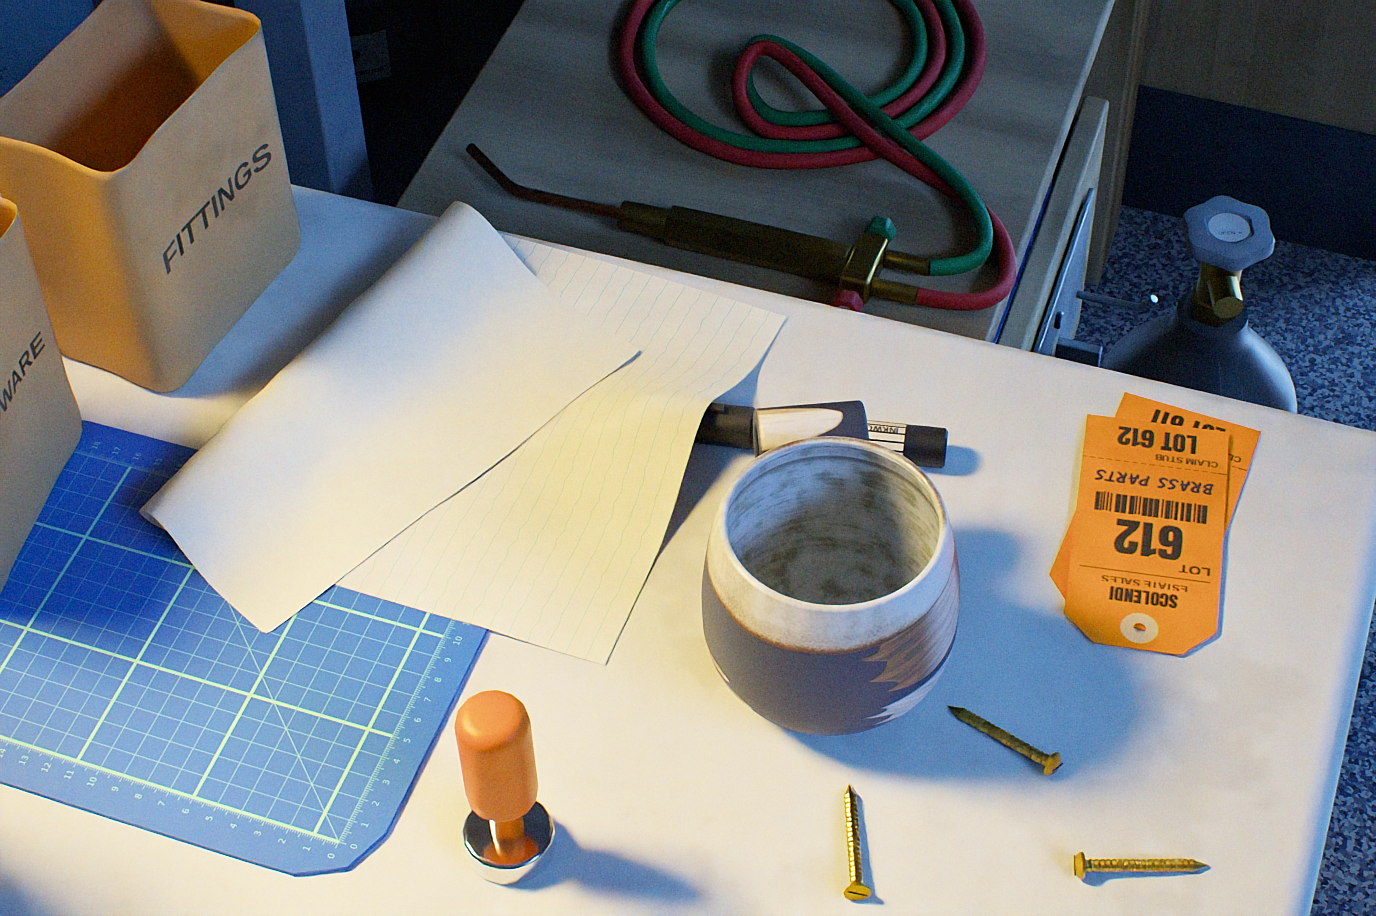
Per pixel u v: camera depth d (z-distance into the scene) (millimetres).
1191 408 1021
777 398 1029
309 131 1507
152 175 961
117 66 1038
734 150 1479
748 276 1419
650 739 914
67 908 867
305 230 1104
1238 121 2067
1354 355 2053
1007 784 897
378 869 877
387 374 1031
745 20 1578
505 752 816
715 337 1053
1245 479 994
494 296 1064
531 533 980
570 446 1005
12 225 921
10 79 1835
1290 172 2088
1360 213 2095
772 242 1405
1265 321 2082
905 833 884
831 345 1049
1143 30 1971
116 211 955
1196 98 2067
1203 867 871
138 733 916
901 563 935
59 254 998
